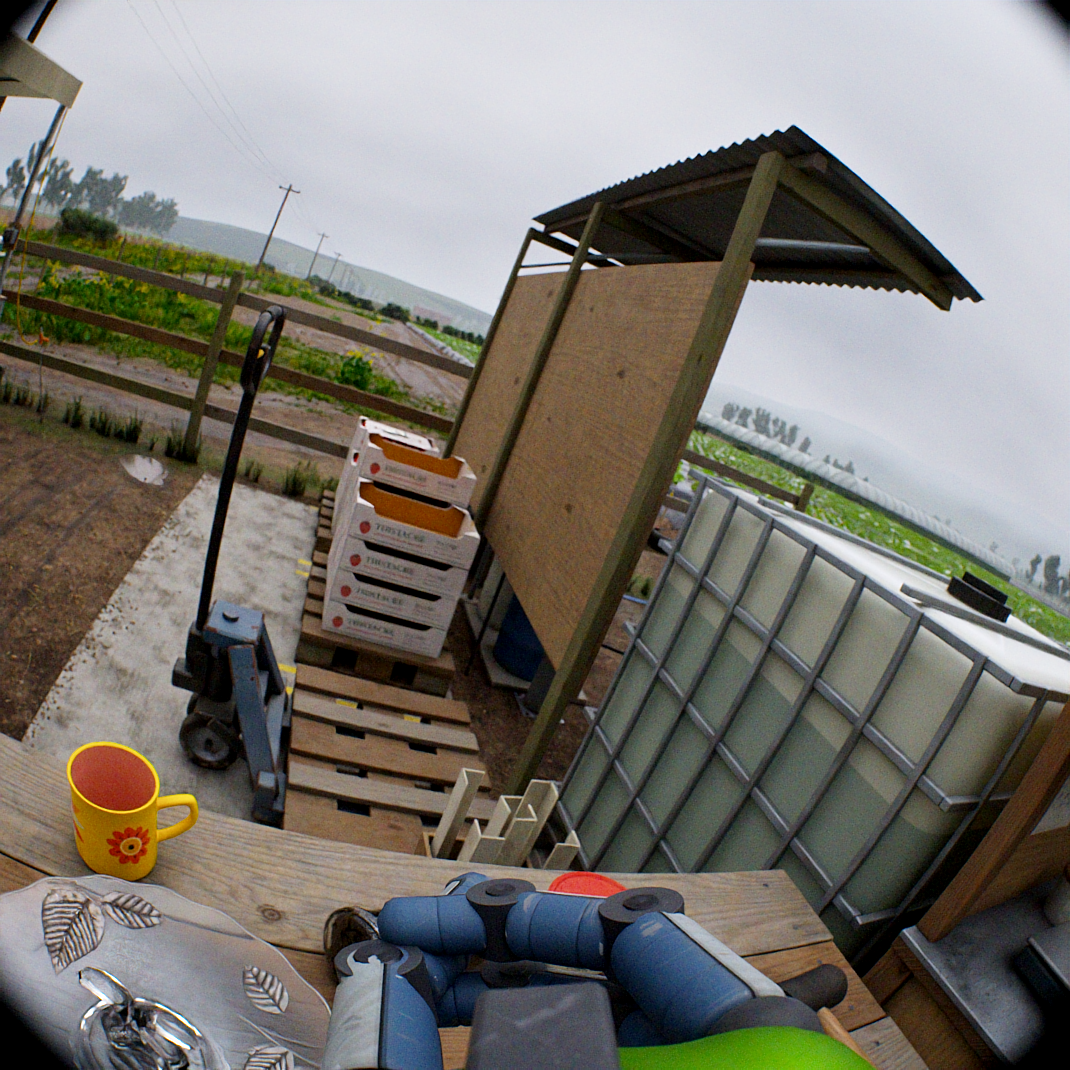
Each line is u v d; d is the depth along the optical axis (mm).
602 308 2395
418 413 4260
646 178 2303
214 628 1501
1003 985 532
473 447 3655
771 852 966
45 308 3312
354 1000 97
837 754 890
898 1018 602
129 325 3554
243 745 1565
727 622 1257
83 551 2303
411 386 11983
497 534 2805
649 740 1411
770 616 1174
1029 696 651
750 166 1717
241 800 1560
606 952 113
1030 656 890
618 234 3394
